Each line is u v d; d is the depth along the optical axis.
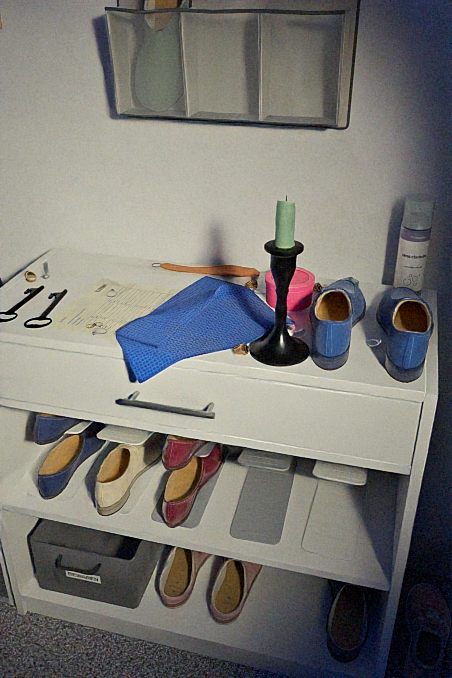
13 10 1.218
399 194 1.193
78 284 1.270
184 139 1.250
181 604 1.425
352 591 1.444
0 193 1.414
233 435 1.081
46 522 1.465
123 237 1.386
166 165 1.284
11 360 1.131
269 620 1.400
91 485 1.373
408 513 1.061
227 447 1.473
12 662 1.391
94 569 1.389
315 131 1.179
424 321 1.111
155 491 1.357
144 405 1.055
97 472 1.309
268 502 1.323
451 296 1.258
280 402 1.024
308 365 1.013
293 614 1.413
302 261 1.305
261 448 1.082
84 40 1.210
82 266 1.345
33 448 1.430
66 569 1.368
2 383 1.163
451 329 1.290
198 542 1.237
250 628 1.383
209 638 1.363
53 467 1.401
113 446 1.483
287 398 1.017
